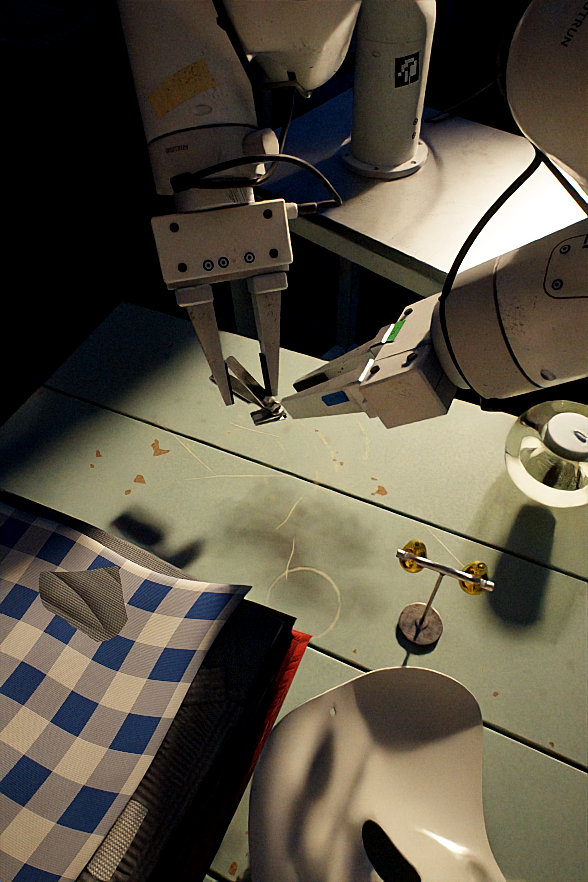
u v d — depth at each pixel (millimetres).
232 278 402
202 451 493
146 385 543
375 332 1739
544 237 276
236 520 451
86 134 2589
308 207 404
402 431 500
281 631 336
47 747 290
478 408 512
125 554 354
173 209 2193
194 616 328
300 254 1993
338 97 944
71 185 2266
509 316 272
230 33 326
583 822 326
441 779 338
